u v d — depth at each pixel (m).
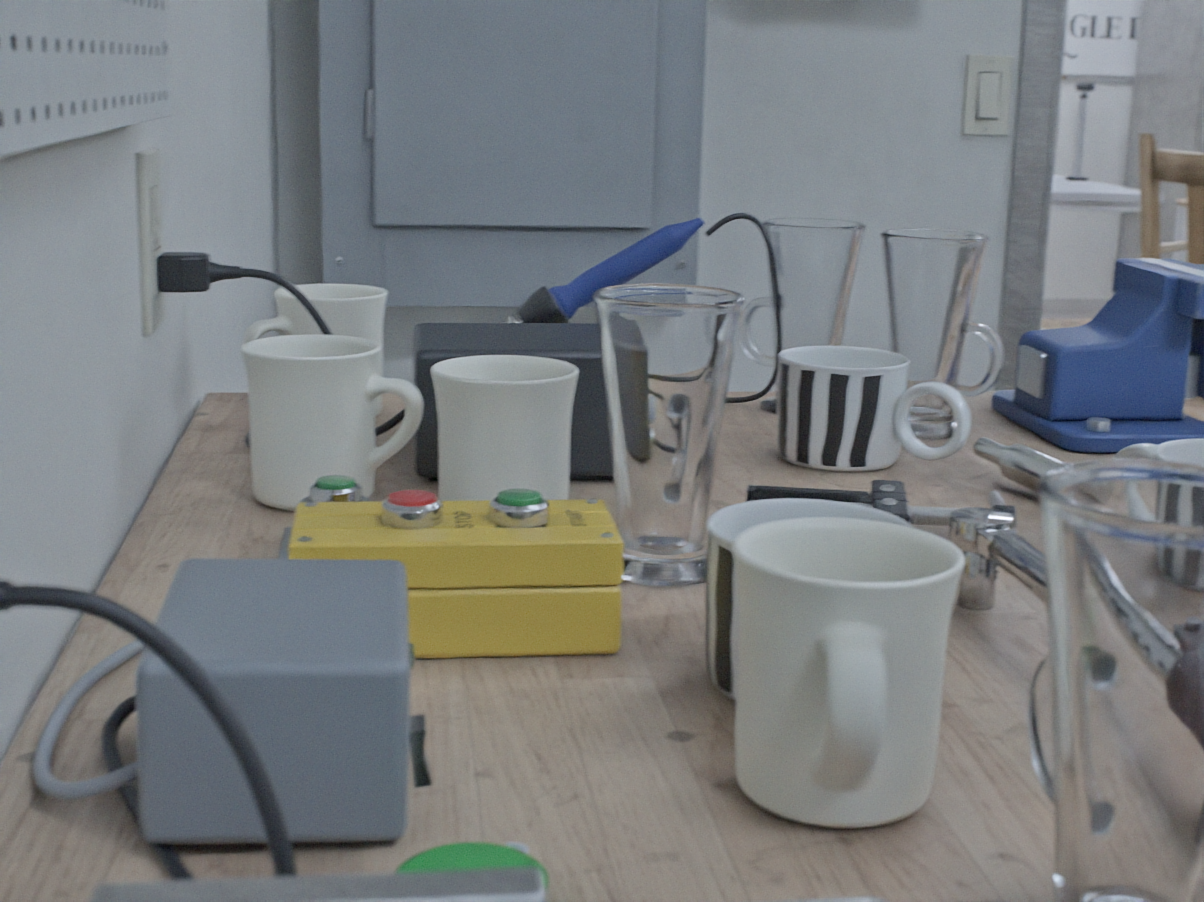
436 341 1.037
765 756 0.572
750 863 0.545
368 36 2.026
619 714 0.669
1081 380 1.187
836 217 2.298
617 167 2.091
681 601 0.813
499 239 2.107
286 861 0.421
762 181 2.272
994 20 2.260
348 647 0.541
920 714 0.564
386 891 0.351
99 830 0.556
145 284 0.991
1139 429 1.173
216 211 1.426
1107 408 1.195
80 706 0.662
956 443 1.057
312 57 2.154
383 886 0.353
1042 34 2.262
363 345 0.987
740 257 2.294
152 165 1.008
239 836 0.535
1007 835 0.569
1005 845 0.562
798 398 1.081
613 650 0.734
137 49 0.827
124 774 0.551
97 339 0.848
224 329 1.489
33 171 0.697
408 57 2.025
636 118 2.080
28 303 0.687
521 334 1.072
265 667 0.524
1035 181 2.312
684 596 0.821
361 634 0.554
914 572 0.600
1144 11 7.564
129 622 0.408
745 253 2.294
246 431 1.160
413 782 0.600
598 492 1.017
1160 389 1.197
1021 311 2.356
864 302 2.333
